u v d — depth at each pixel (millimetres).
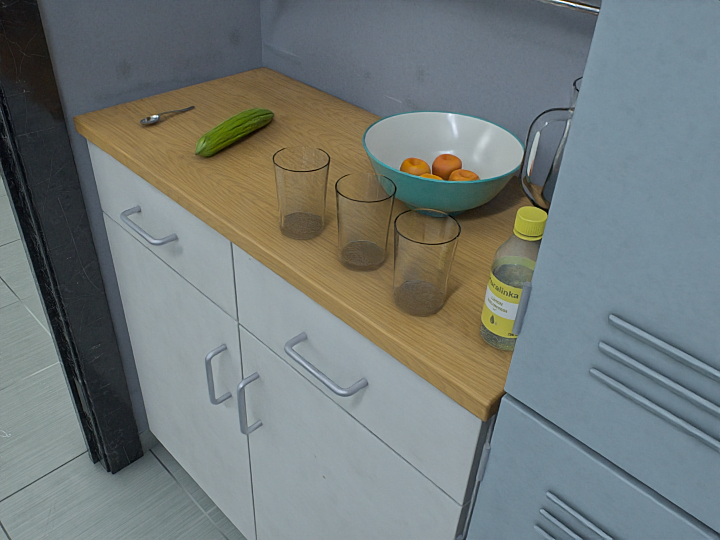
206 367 1026
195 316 1078
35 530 1448
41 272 1260
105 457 1546
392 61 1093
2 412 1712
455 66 1004
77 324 1300
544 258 465
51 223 1163
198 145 974
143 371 1415
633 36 361
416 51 1048
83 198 1202
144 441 1610
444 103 1048
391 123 937
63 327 1310
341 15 1137
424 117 957
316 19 1186
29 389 1781
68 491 1531
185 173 949
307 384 885
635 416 462
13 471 1568
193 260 996
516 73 932
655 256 403
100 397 1431
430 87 1056
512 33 912
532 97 929
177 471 1588
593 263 437
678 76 352
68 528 1455
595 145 403
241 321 957
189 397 1261
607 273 433
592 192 417
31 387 1787
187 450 1409
